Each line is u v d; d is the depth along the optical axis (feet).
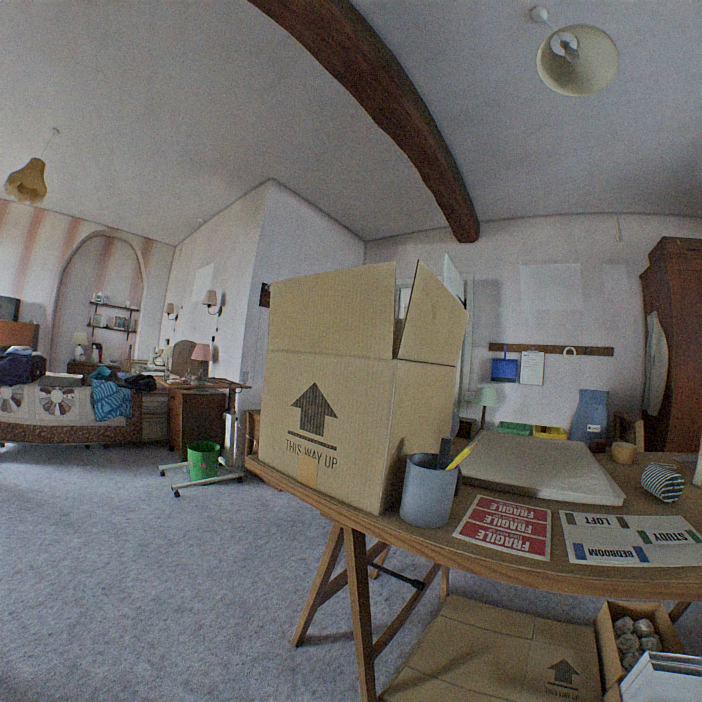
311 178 7.095
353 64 2.788
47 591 1.071
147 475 4.905
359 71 2.914
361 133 5.175
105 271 10.227
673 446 2.966
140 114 3.886
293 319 1.681
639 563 0.472
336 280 1.480
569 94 1.845
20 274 6.154
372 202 8.165
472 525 1.086
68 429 4.475
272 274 7.429
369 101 3.538
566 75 1.705
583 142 3.637
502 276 7.731
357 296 1.395
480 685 1.040
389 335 1.278
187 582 2.379
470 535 1.001
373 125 4.884
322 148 5.785
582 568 0.604
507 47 2.294
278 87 3.872
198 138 5.155
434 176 5.378
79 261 9.032
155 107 3.818
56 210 6.988
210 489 5.098
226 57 2.974
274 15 1.874
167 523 3.512
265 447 1.753
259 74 3.500
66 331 8.789
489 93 3.409
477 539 0.963
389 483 1.272
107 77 2.509
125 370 10.580
